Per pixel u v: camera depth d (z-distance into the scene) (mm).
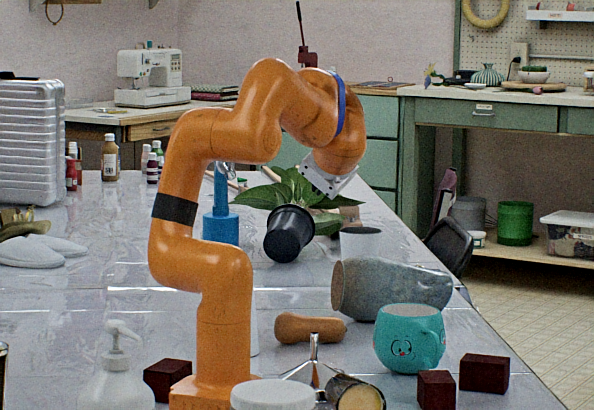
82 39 7152
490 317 5896
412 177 6550
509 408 2218
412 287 2719
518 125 6239
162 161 4582
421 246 3532
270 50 7595
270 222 3332
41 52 6886
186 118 2088
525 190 6973
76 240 3534
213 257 2011
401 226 3809
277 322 2561
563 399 4765
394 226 3807
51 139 3968
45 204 3991
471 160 7095
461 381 2305
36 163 3978
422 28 7133
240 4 7650
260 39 7617
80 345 2546
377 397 2100
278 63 2061
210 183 4526
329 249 3474
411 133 6523
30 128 3967
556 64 6771
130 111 6805
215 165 3163
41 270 3175
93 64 7249
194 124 2073
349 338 2628
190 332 2652
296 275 3168
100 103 7187
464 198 6811
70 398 2230
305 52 7165
